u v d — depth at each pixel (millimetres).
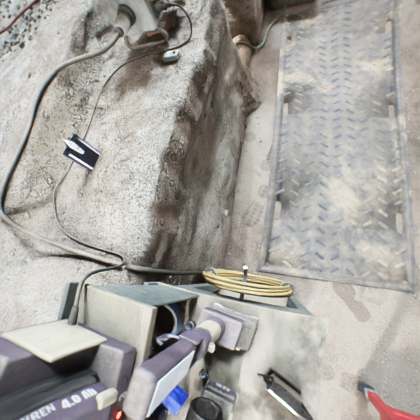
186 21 886
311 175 1404
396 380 994
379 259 1155
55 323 272
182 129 798
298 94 1594
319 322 455
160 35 910
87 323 313
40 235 670
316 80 1589
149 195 671
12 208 673
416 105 1331
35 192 729
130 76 877
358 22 1633
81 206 743
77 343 235
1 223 657
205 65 842
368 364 1039
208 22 856
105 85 907
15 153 687
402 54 1457
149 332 289
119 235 662
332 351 1101
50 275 639
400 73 1414
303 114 1539
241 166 1565
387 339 1045
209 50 850
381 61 1482
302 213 1357
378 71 1466
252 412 438
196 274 1118
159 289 502
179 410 478
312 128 1490
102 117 847
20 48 974
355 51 1566
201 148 1098
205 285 916
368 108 1413
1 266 645
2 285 620
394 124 1333
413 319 1038
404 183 1222
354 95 1468
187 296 488
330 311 1163
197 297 547
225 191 1413
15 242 682
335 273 1208
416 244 1124
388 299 1093
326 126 1464
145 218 654
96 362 253
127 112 809
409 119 1319
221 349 496
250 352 477
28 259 697
